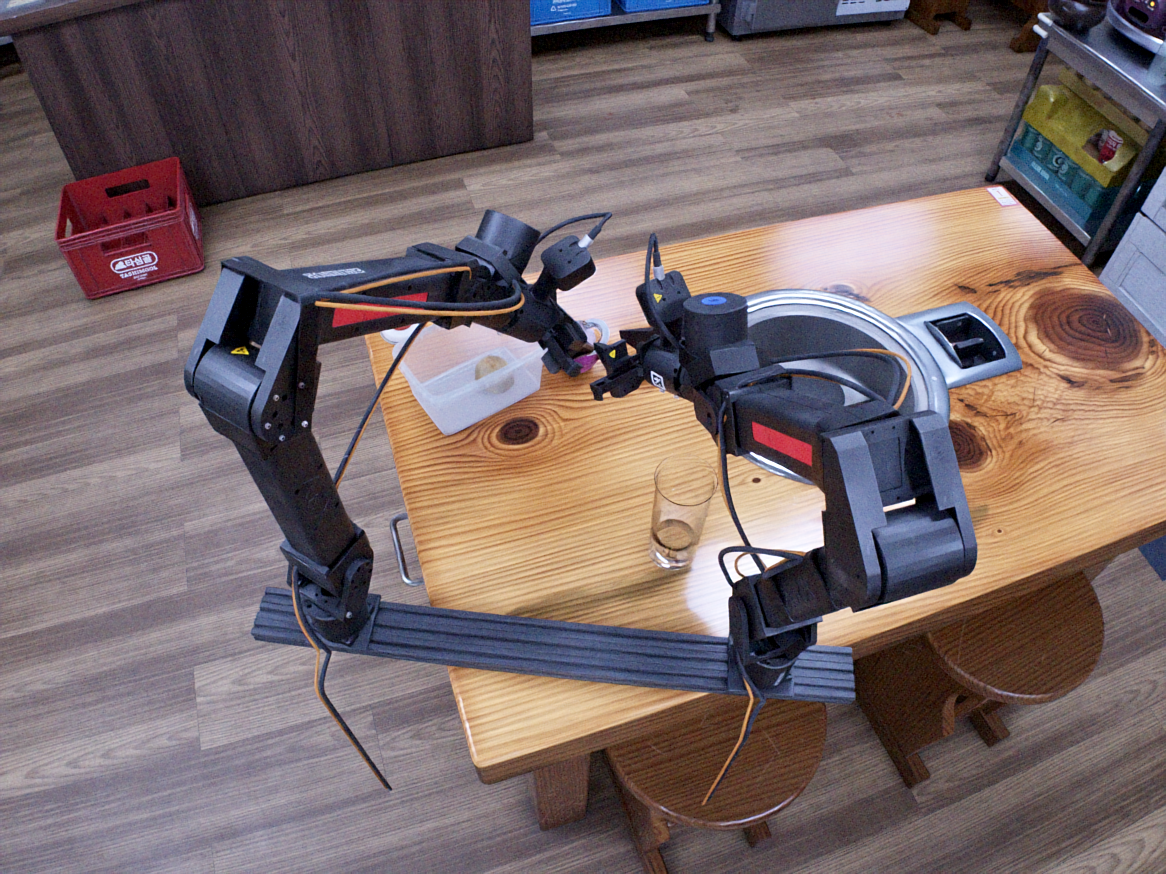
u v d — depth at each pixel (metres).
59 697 1.557
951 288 1.276
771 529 0.995
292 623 0.887
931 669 1.314
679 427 1.091
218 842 1.403
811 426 0.582
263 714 1.558
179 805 1.440
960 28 3.484
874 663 1.492
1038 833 1.424
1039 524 1.002
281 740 1.527
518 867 1.398
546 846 1.421
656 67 3.136
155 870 1.365
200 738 1.522
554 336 0.918
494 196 2.589
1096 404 1.130
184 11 2.068
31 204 2.593
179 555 1.773
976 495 1.029
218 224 2.502
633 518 1.003
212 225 2.500
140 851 1.384
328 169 2.605
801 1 3.162
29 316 2.248
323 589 0.839
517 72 2.561
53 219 2.536
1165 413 1.122
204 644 1.644
